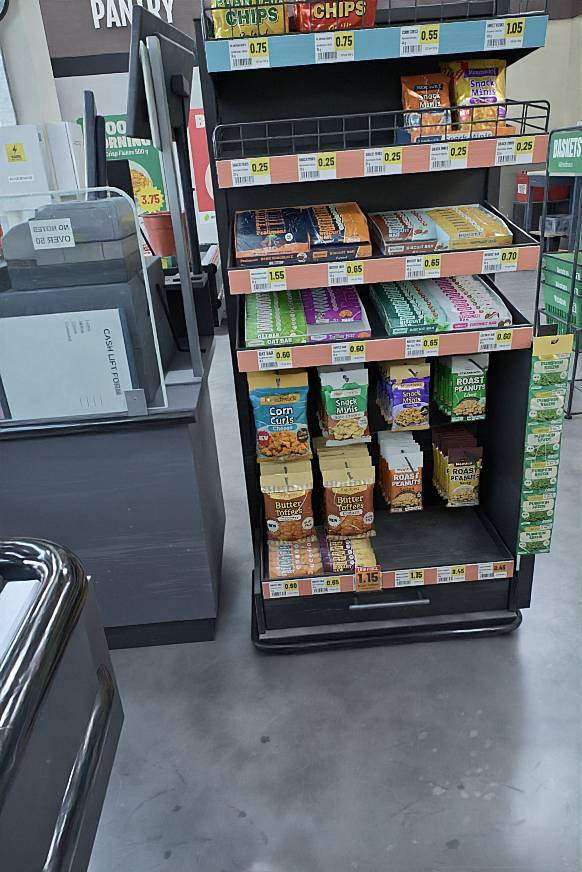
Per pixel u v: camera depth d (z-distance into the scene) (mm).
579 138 2482
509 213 7968
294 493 1514
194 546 1516
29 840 332
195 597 1575
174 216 1342
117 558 1520
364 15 1116
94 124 1376
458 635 1573
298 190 1497
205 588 1566
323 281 1243
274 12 1106
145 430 1393
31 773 341
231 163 1147
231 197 1496
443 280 1545
